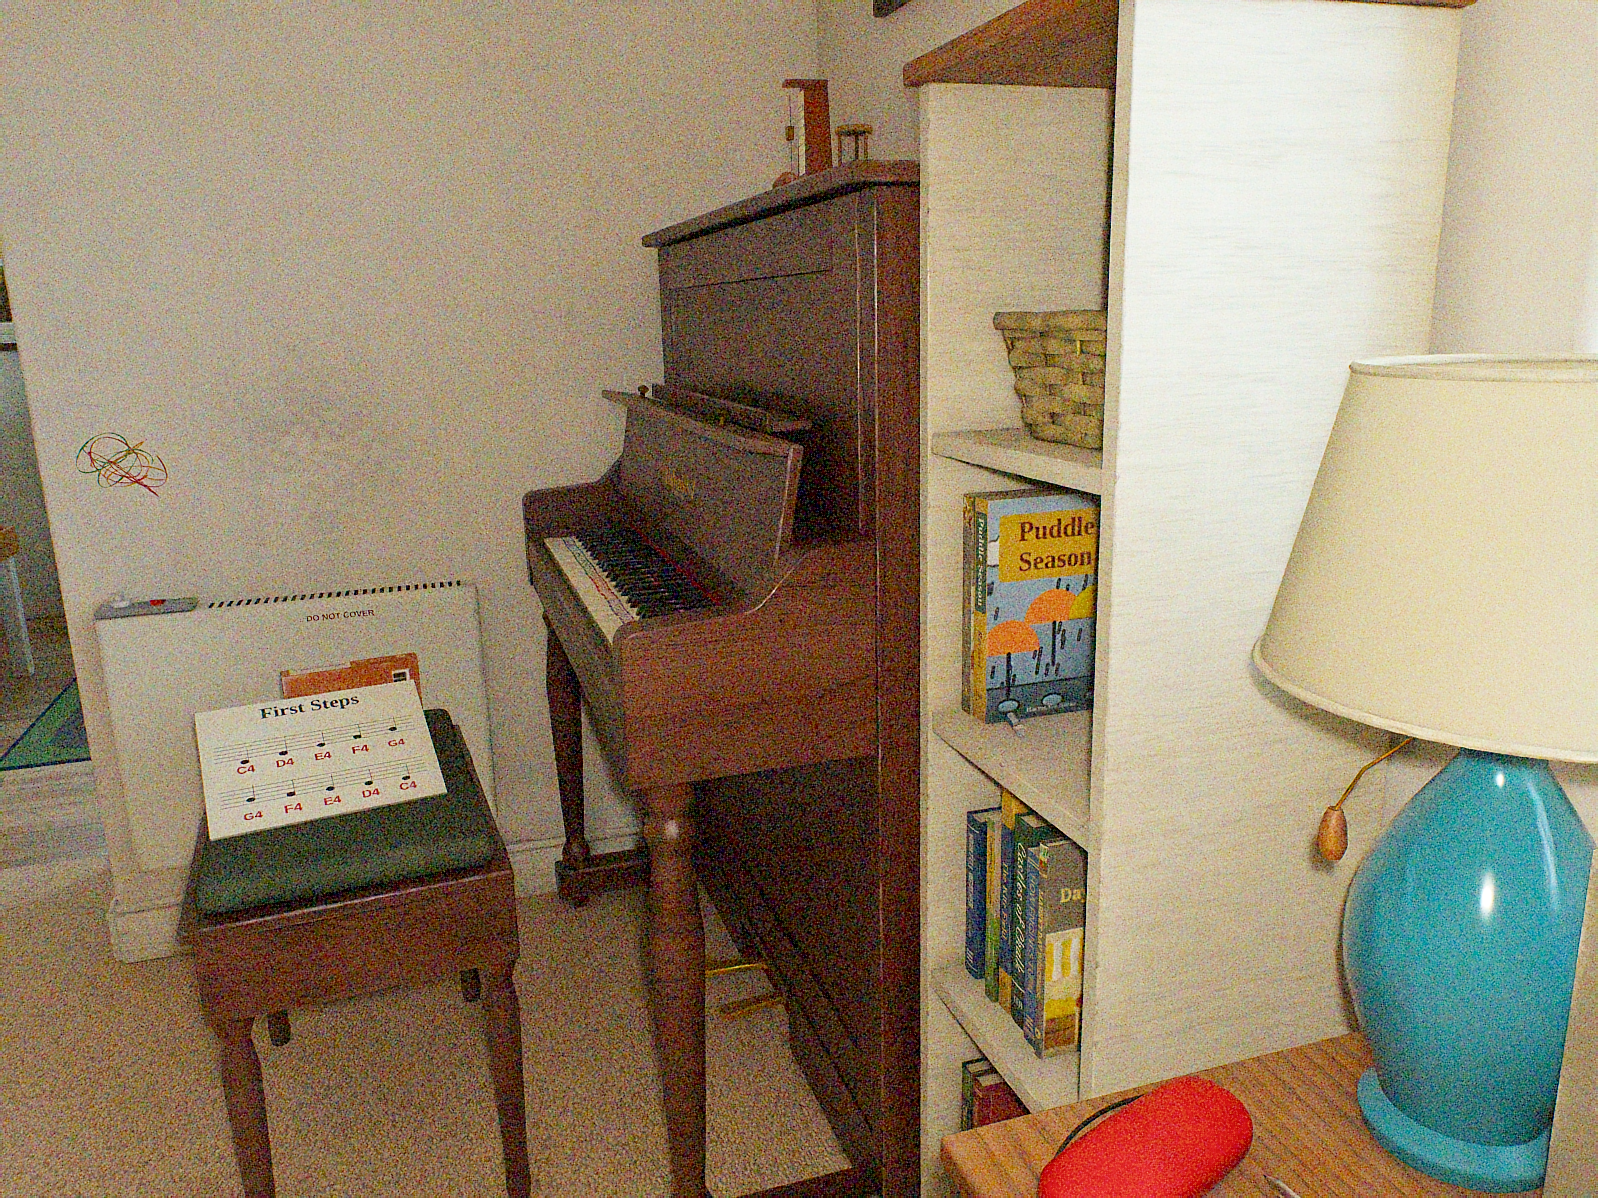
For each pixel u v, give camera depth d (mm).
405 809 1442
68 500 1896
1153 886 911
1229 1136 687
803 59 2102
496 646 2163
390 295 1977
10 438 4433
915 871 1282
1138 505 831
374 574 2068
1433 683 571
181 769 1945
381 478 2037
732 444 1210
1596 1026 596
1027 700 1154
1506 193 832
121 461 1907
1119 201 785
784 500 1194
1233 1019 968
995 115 1068
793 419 1326
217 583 1992
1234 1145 686
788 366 1405
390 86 1909
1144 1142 671
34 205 1795
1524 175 817
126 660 1883
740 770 1191
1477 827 653
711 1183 1511
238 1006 1287
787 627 1172
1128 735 872
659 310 2121
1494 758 657
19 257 1804
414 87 1920
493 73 1952
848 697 1210
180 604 1897
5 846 2557
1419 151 839
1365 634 600
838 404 1235
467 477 2081
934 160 1059
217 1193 1516
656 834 1189
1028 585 1126
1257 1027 978
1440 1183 688
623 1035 1827
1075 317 910
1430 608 574
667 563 1723
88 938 2160
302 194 1904
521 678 2190
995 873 1156
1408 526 585
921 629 1176
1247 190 803
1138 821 892
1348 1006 1006
